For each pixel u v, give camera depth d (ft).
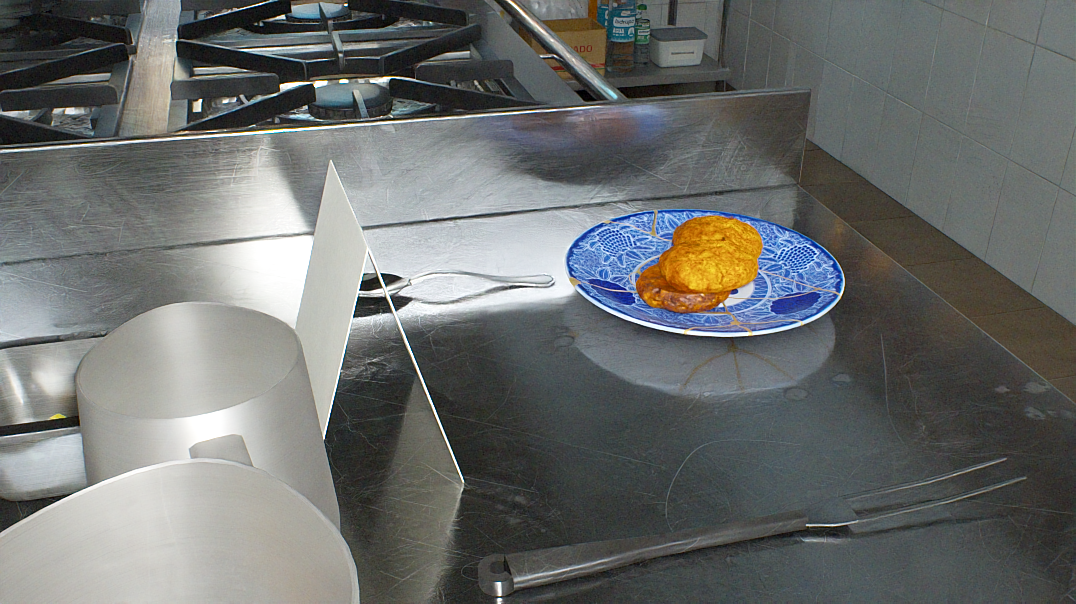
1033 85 8.801
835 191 11.142
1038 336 8.503
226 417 1.435
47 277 2.821
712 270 2.522
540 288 2.802
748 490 2.066
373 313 2.671
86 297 2.726
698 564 1.881
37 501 2.010
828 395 2.366
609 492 2.055
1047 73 8.631
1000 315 8.805
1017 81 8.980
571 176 3.228
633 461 2.144
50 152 2.783
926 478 2.058
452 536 1.938
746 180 3.403
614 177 3.269
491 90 4.326
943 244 10.014
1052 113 8.629
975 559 1.901
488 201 3.192
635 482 2.084
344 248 1.928
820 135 12.254
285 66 4.305
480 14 5.478
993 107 9.312
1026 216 9.068
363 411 2.288
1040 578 1.861
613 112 3.164
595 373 2.435
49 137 3.536
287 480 1.540
